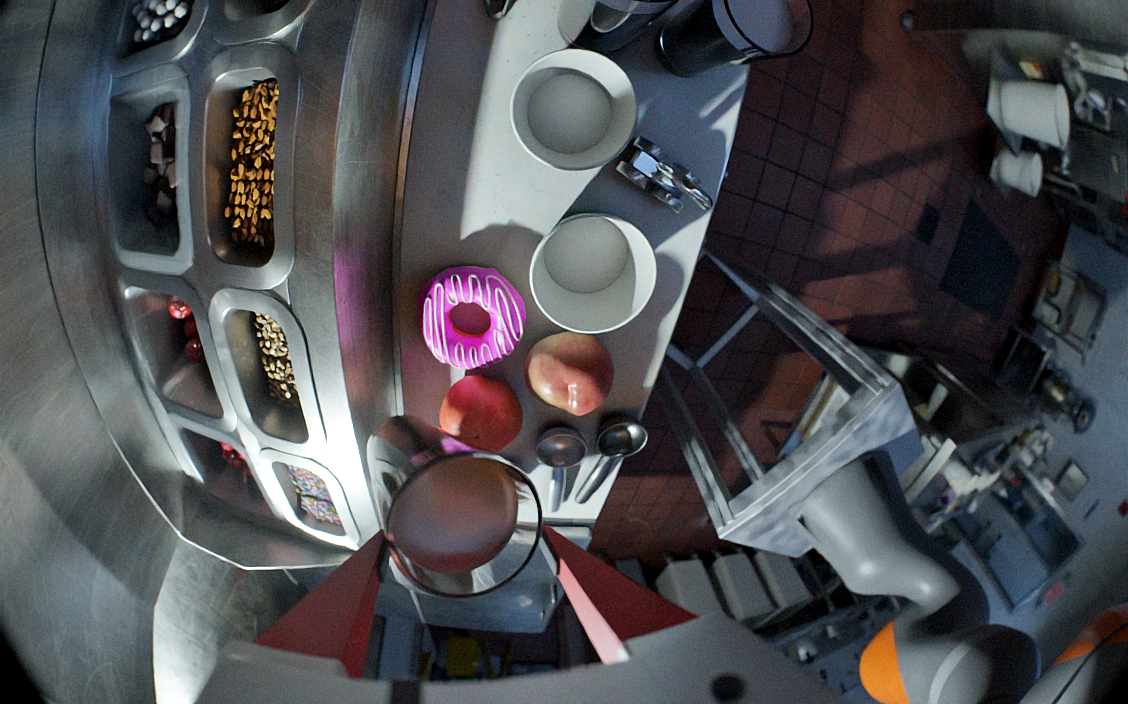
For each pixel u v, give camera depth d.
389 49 0.206
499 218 0.319
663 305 0.376
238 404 0.253
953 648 0.152
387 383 0.374
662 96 0.283
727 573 2.135
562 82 0.267
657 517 2.103
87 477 0.122
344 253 0.229
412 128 0.274
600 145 0.285
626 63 0.267
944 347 1.821
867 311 1.564
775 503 0.529
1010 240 1.489
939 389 1.366
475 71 0.259
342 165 0.197
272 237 0.214
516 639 3.205
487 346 0.340
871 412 0.461
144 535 0.188
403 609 0.660
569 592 0.107
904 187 1.269
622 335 0.387
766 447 1.917
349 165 0.206
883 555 0.379
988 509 2.526
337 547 0.372
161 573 0.193
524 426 0.431
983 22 0.467
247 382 0.257
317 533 0.351
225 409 0.254
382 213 0.289
